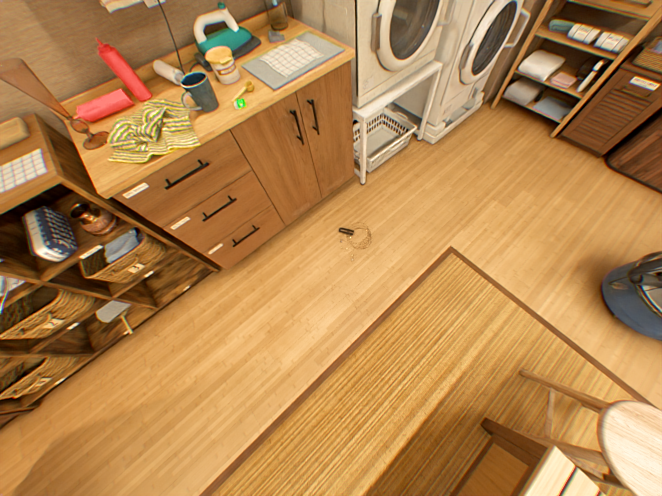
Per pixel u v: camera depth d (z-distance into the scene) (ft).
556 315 4.051
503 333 3.983
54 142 2.660
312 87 3.197
